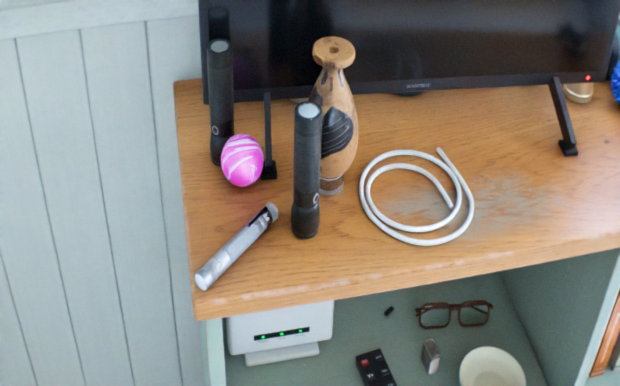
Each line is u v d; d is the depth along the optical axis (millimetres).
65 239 1184
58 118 1067
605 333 1098
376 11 880
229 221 846
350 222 850
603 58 957
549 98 1027
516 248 828
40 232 1166
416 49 914
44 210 1146
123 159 1128
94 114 1076
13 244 1167
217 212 855
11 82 1020
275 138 949
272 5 858
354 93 937
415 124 976
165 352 1368
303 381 1146
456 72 940
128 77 1057
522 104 1015
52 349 1306
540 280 1152
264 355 1166
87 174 1128
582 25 926
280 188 886
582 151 949
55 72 1028
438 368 1167
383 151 937
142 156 1133
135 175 1148
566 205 878
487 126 978
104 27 1008
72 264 1214
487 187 896
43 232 1167
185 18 1029
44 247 1183
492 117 992
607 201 884
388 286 808
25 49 999
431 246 828
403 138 956
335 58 790
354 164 919
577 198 887
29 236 1165
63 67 1027
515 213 867
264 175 891
